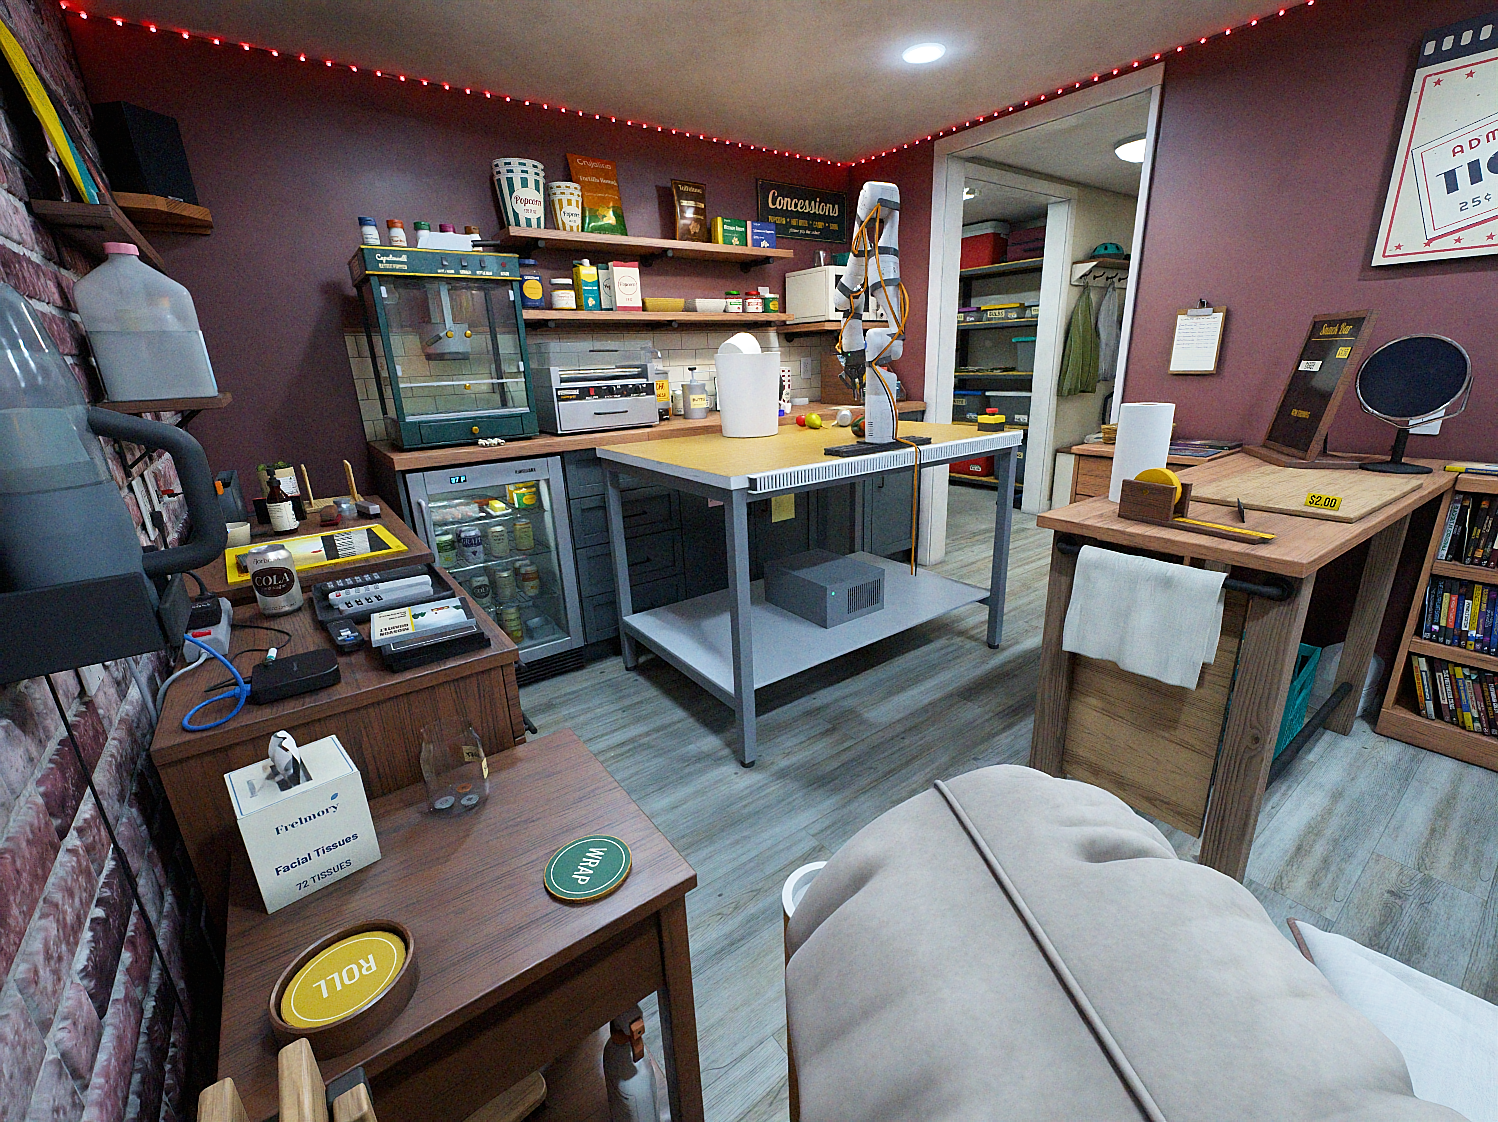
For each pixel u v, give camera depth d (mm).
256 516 1825
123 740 806
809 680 2396
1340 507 1370
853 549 3140
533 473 2246
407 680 904
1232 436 2350
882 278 1781
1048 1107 233
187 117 1962
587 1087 944
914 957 310
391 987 576
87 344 1127
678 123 2788
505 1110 886
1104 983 261
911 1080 267
